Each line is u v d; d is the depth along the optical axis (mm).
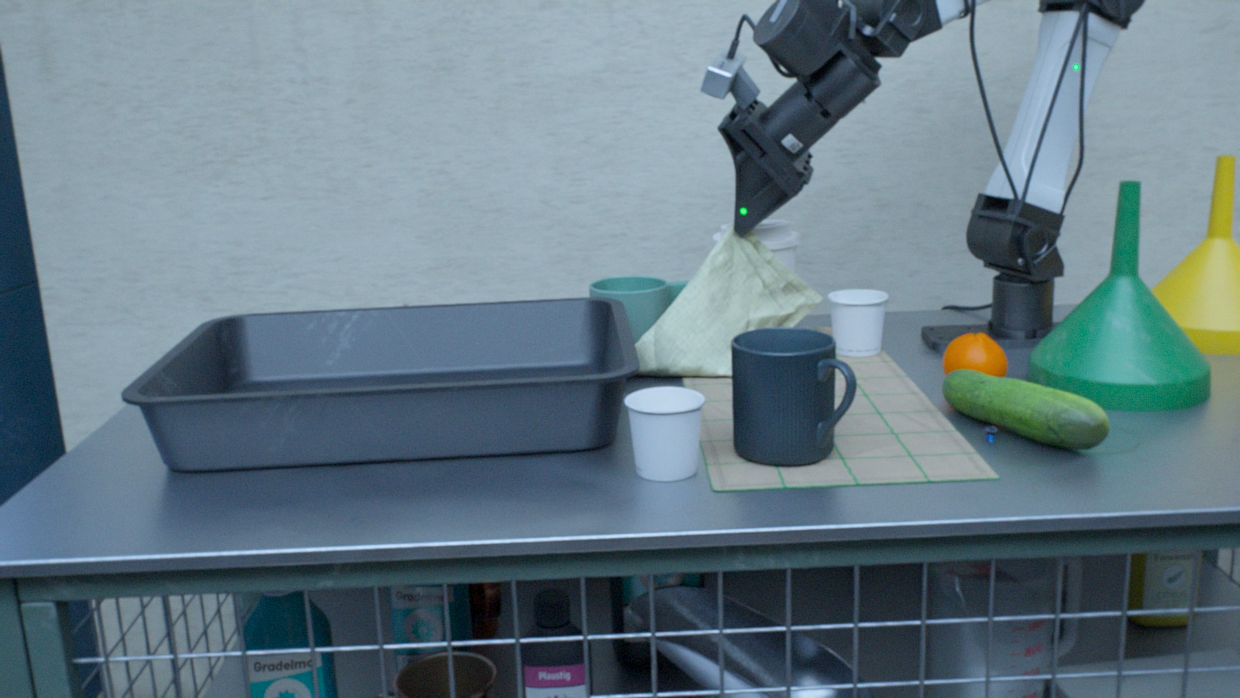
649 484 917
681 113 1408
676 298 1281
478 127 1406
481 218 1433
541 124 1407
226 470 980
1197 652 1205
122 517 890
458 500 899
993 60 1402
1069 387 1066
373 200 1424
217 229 1427
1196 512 835
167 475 974
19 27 1364
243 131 1399
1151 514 834
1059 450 956
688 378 1184
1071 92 1204
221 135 1400
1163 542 862
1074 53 1193
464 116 1402
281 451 970
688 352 1176
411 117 1401
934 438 991
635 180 1426
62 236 1424
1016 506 851
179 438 958
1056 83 1179
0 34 1365
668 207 1435
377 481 944
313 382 1211
